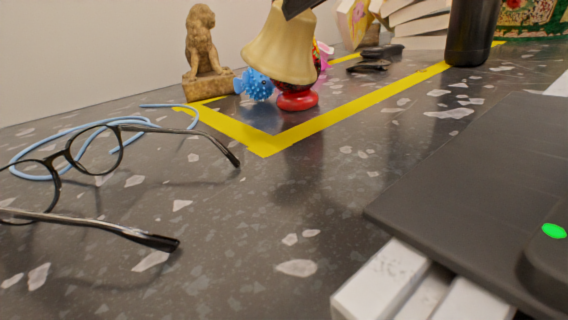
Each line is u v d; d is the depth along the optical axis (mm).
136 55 578
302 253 153
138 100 545
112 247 177
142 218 200
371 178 209
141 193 231
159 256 165
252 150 278
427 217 103
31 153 351
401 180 125
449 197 111
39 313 140
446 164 132
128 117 434
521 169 121
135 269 158
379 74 490
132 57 575
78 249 179
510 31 597
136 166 279
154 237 161
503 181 116
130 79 585
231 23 687
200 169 256
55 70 504
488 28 427
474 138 151
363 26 729
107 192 240
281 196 203
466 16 427
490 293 81
